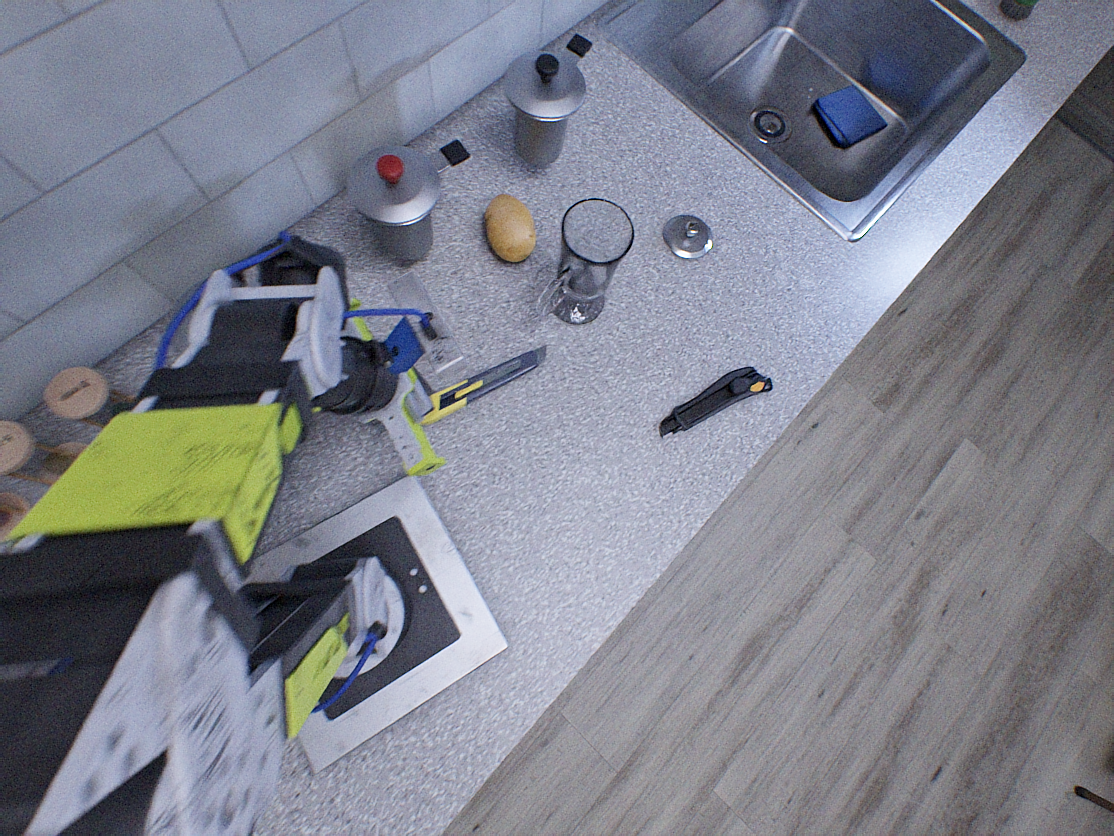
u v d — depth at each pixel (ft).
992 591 5.280
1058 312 6.256
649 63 2.689
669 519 2.110
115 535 0.635
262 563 1.859
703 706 4.712
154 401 0.862
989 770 4.837
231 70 1.618
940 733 4.874
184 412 0.824
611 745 4.551
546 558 2.020
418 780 1.788
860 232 2.560
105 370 2.021
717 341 2.339
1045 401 5.919
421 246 2.066
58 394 1.680
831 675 4.902
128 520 0.639
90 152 1.494
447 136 2.460
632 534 2.079
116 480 0.695
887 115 3.542
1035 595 5.319
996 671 5.078
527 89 1.987
